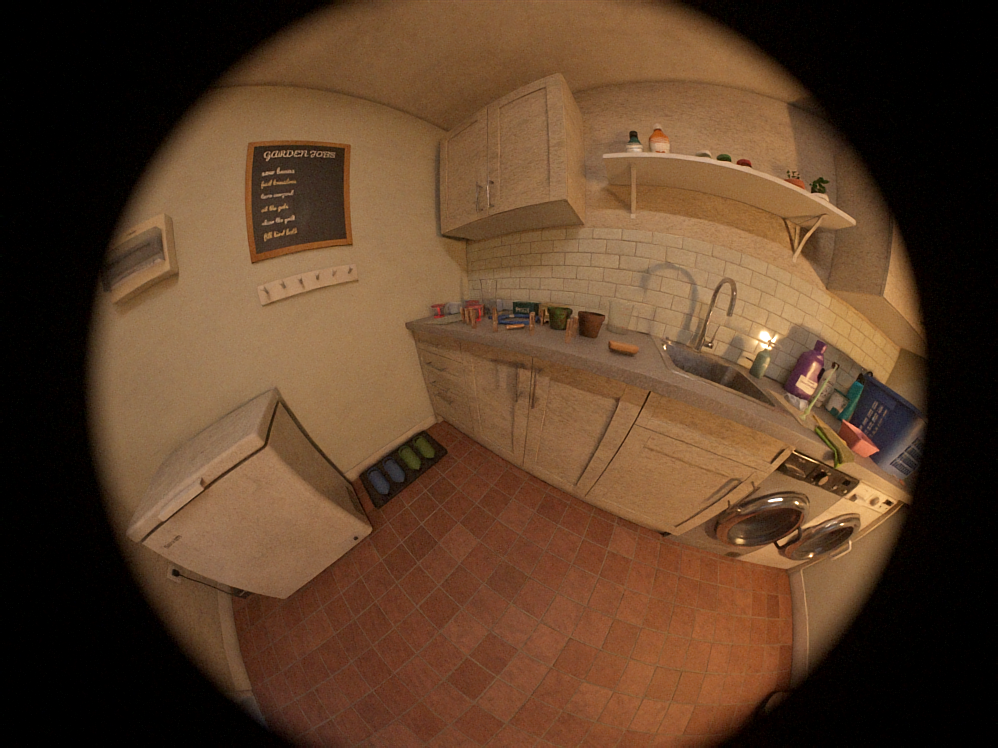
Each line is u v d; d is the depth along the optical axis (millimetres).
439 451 1211
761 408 206
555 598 451
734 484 279
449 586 497
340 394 775
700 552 421
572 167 404
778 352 295
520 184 497
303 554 299
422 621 334
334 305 622
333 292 594
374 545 594
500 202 580
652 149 233
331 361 693
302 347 545
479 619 378
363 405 914
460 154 507
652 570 454
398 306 927
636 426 464
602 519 763
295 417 566
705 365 536
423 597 432
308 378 603
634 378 384
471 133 408
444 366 991
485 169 510
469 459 1170
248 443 195
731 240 292
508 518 819
